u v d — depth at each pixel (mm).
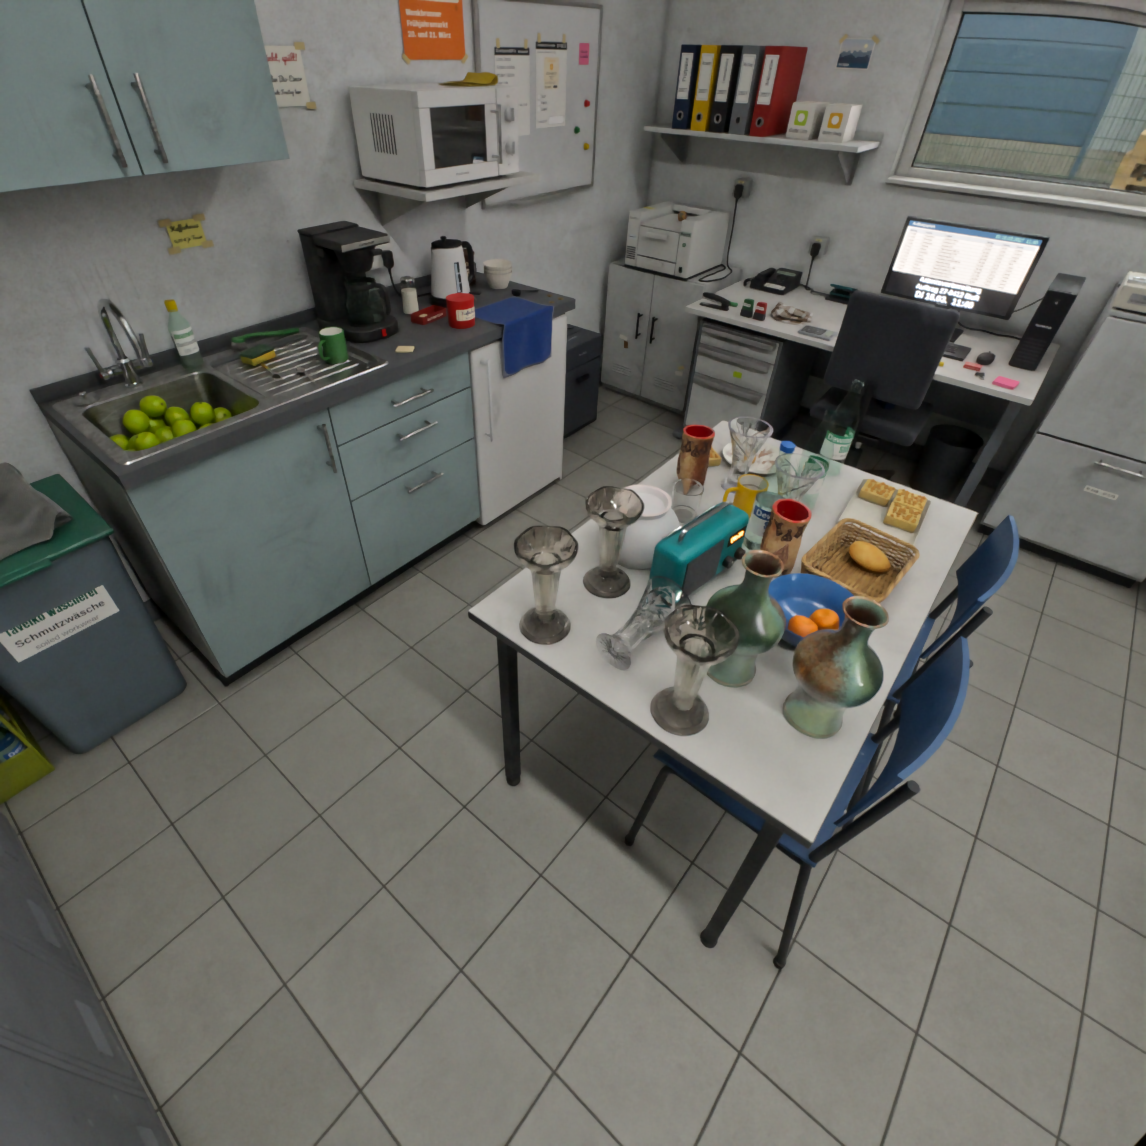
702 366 3054
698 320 3220
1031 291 2597
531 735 1945
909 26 2435
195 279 1904
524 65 2463
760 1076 1294
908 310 2238
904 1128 1229
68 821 1703
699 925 1522
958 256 2511
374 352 2022
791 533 1320
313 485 1908
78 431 1599
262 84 1535
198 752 1878
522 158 2668
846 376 2498
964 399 2879
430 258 2551
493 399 2385
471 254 2394
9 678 1592
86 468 1716
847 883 1601
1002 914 1544
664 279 3237
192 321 1951
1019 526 2624
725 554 1367
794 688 1180
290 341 2097
